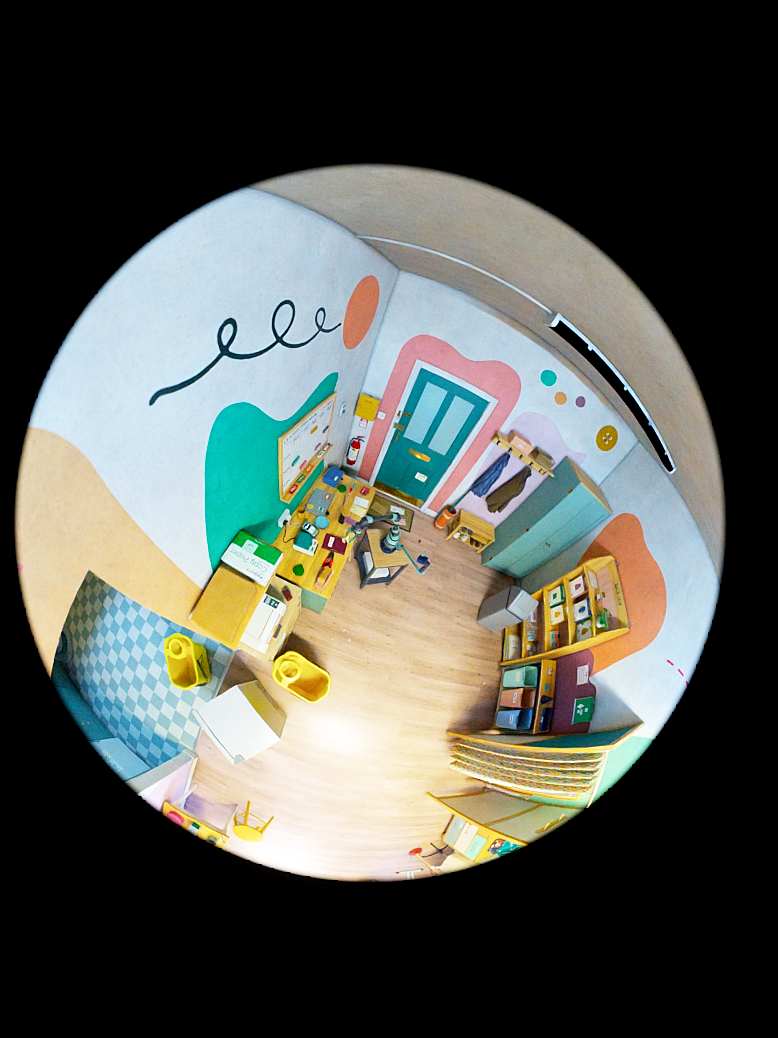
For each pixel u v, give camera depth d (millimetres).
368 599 2677
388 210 258
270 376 874
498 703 2095
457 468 2941
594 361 622
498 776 931
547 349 1436
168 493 598
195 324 361
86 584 1391
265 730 1028
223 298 377
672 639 519
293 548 1994
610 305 176
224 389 650
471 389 2110
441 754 1707
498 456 2592
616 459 1800
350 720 1825
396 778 1465
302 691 1795
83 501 254
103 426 255
